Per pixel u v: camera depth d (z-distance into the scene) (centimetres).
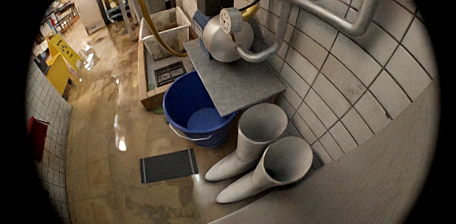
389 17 10.2
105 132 68.1
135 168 59.0
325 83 27.4
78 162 53.4
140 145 66.3
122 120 74.0
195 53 48.0
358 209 5.0
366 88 18.7
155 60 98.2
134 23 151.9
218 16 34.0
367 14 11.4
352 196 7.0
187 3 104.1
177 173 59.8
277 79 41.8
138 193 52.0
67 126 65.1
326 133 31.3
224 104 35.9
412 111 7.4
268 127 48.2
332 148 30.4
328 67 25.2
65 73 79.8
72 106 76.8
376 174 6.6
